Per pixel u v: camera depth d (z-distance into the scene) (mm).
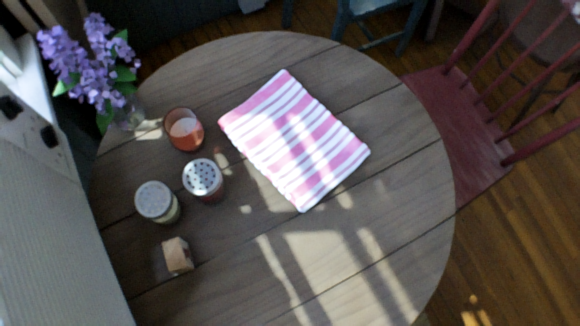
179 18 1613
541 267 1378
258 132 722
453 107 1095
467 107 1095
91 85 506
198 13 1644
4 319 290
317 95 760
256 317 628
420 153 723
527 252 1398
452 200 694
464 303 1340
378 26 1724
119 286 595
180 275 650
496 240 1414
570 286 1351
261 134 721
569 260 1384
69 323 393
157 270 651
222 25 1719
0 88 478
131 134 732
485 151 1051
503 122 1576
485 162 1041
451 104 1098
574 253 1393
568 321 1307
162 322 623
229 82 769
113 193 694
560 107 1606
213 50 793
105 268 576
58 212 511
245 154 713
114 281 586
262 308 633
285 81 740
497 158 1045
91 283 502
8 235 359
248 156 709
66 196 564
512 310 1327
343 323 626
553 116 1590
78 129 1024
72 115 1023
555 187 1483
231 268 654
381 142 730
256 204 690
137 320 623
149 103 753
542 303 1333
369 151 707
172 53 1670
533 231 1424
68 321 394
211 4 1635
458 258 1393
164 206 596
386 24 1729
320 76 774
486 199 1467
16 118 495
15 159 446
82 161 940
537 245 1406
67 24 868
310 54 791
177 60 786
